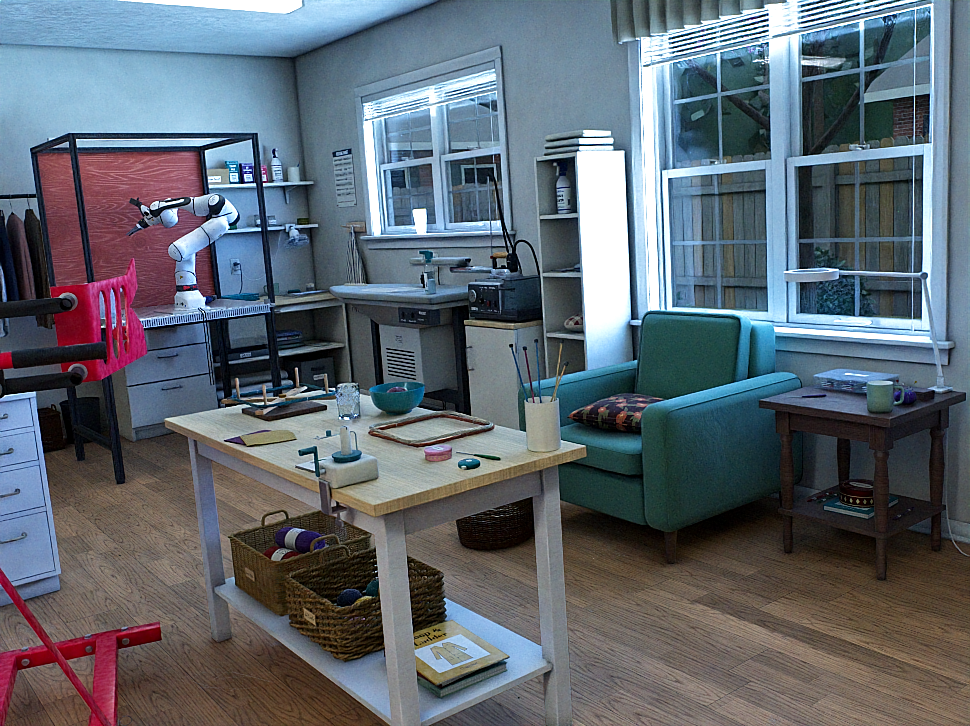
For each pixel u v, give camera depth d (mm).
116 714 2345
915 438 3530
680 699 2479
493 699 2543
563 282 4679
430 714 2133
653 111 4394
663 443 3264
